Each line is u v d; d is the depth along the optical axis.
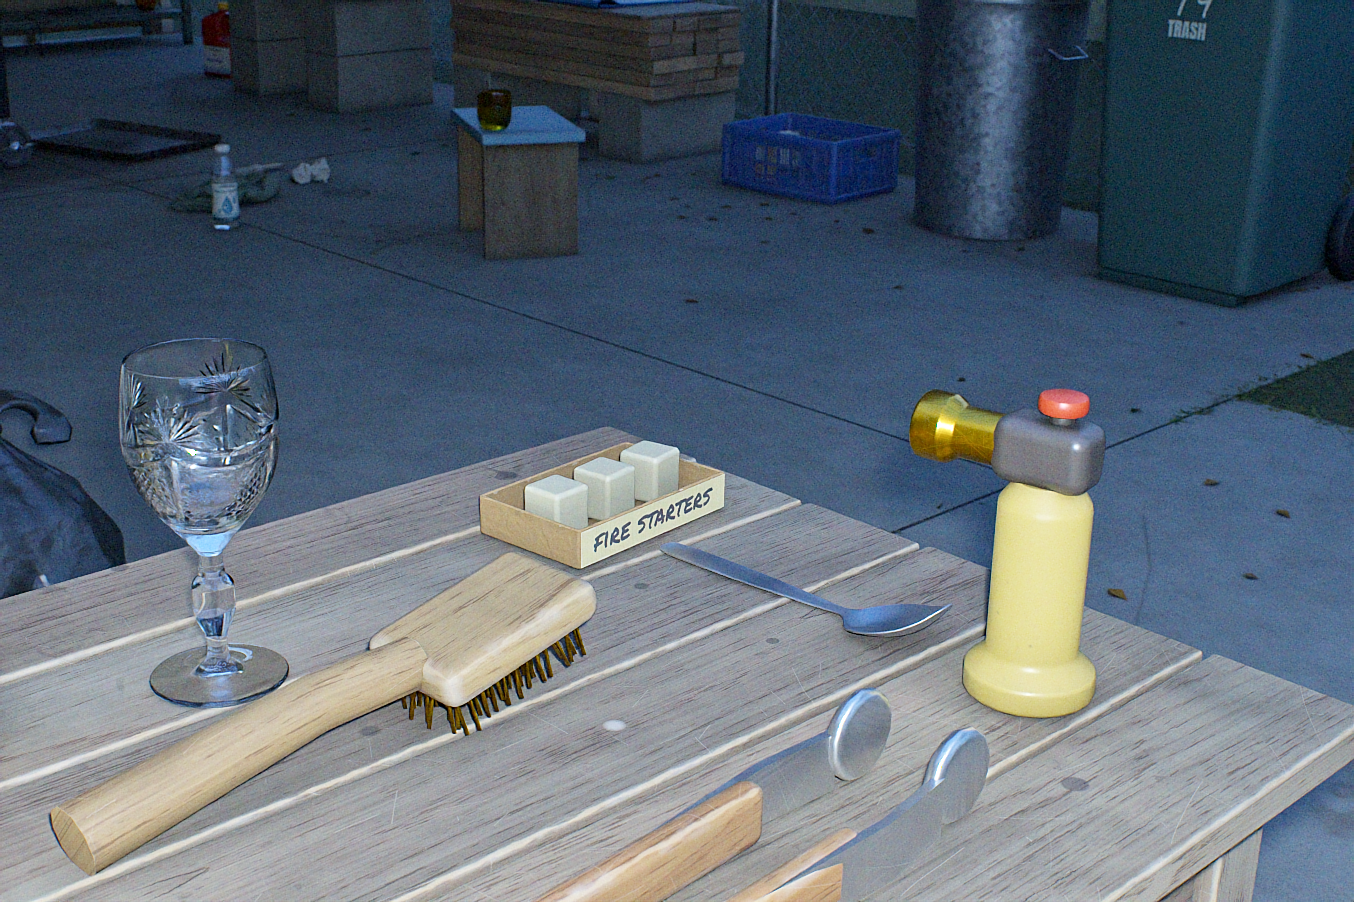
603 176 5.046
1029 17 4.189
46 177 4.889
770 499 1.029
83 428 2.956
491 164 4.029
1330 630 2.317
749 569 0.926
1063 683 0.782
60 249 4.116
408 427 2.994
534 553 0.948
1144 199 3.912
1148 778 0.736
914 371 3.352
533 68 5.502
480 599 0.783
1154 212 3.904
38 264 3.981
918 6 4.365
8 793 0.707
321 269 3.986
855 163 4.773
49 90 6.336
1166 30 3.764
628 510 0.946
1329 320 3.760
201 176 4.939
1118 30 3.843
